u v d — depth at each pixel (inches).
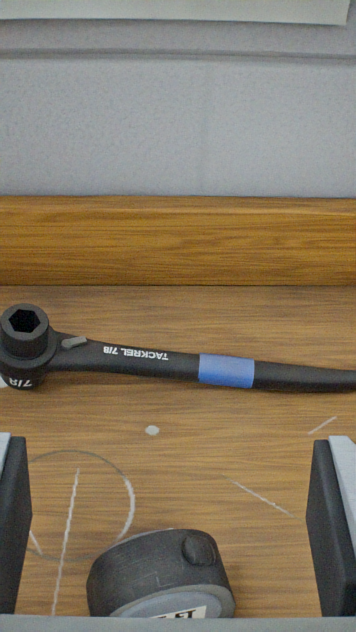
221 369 26.39
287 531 24.13
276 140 26.76
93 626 2.69
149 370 26.23
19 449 4.82
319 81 25.31
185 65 24.78
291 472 25.37
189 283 29.79
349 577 4.01
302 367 26.86
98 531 23.87
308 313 29.37
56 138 26.36
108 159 27.01
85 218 27.59
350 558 4.12
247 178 27.76
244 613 22.51
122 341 28.23
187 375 26.35
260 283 29.93
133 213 27.54
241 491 24.90
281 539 23.96
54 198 27.67
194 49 24.42
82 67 24.67
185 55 24.54
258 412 26.69
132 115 25.91
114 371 26.24
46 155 26.79
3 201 27.48
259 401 26.96
